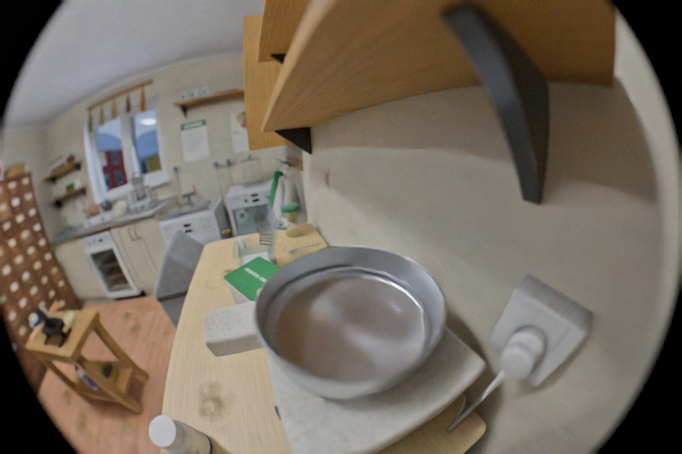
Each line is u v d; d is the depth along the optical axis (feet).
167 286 2.439
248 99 2.295
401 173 1.006
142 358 2.693
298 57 0.361
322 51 0.341
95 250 3.385
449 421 0.557
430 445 0.467
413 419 0.322
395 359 0.496
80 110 2.721
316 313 0.710
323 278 0.857
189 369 0.842
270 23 1.173
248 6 2.805
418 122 0.803
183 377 0.775
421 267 0.656
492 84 0.223
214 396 0.716
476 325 0.664
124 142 4.537
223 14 2.811
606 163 0.178
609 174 0.175
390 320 0.648
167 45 3.061
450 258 0.792
